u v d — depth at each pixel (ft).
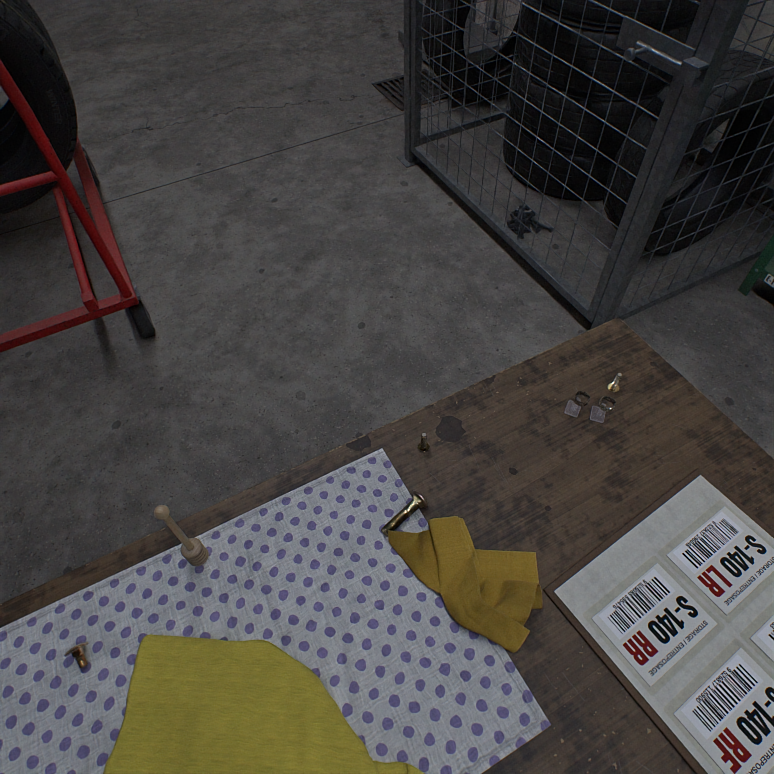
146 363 5.767
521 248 6.263
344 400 5.418
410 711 1.543
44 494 4.889
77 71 9.915
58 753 1.504
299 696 1.508
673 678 1.567
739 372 5.500
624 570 1.752
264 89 9.325
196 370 5.694
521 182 7.483
